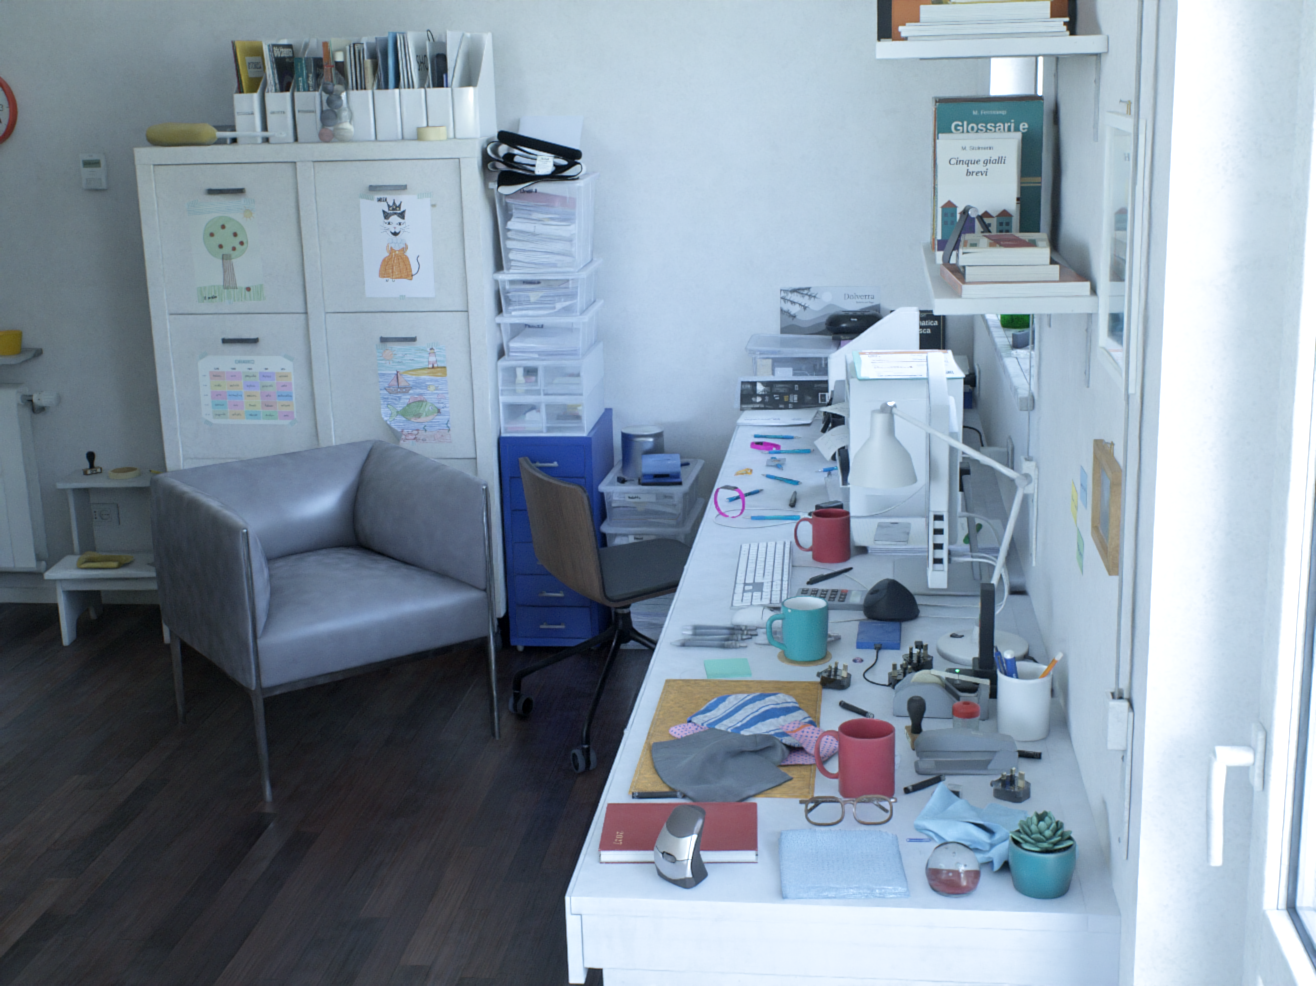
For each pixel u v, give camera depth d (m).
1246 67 1.705
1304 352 1.664
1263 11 1.690
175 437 5.200
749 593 3.308
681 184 5.304
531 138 4.960
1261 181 1.731
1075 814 2.342
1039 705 2.579
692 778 2.457
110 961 3.528
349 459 4.873
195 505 4.333
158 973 3.475
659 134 5.274
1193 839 1.916
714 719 2.644
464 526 4.472
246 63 5.066
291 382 5.117
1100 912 2.076
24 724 4.827
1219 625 1.851
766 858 2.241
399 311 5.043
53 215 5.582
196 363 5.140
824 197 5.260
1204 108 1.720
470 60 5.151
